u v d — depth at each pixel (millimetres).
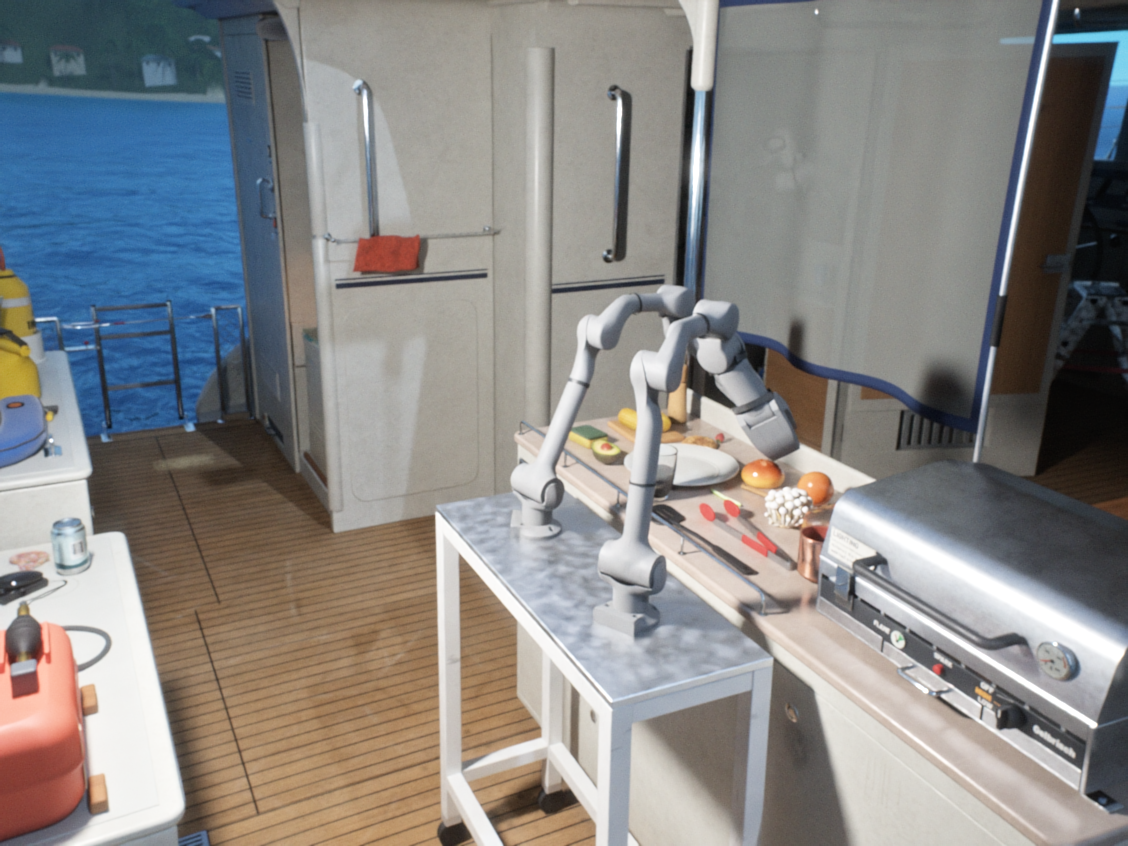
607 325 2144
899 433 5022
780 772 1897
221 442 5283
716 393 5869
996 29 1931
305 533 4271
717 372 1966
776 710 1881
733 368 1958
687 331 1801
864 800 1700
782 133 2565
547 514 2180
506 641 3488
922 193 2186
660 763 2304
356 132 3843
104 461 5020
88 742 1769
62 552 2295
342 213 3903
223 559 4046
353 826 2660
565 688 2723
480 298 4256
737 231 2717
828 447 4860
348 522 4281
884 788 1652
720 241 2774
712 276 2832
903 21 2174
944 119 2095
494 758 2581
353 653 3411
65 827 1584
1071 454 5316
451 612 2388
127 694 1895
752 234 2689
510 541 2160
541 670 2857
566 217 3892
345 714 3098
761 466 2443
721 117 2700
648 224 4061
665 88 3924
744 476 2460
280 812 2710
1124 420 5845
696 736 2147
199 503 4554
